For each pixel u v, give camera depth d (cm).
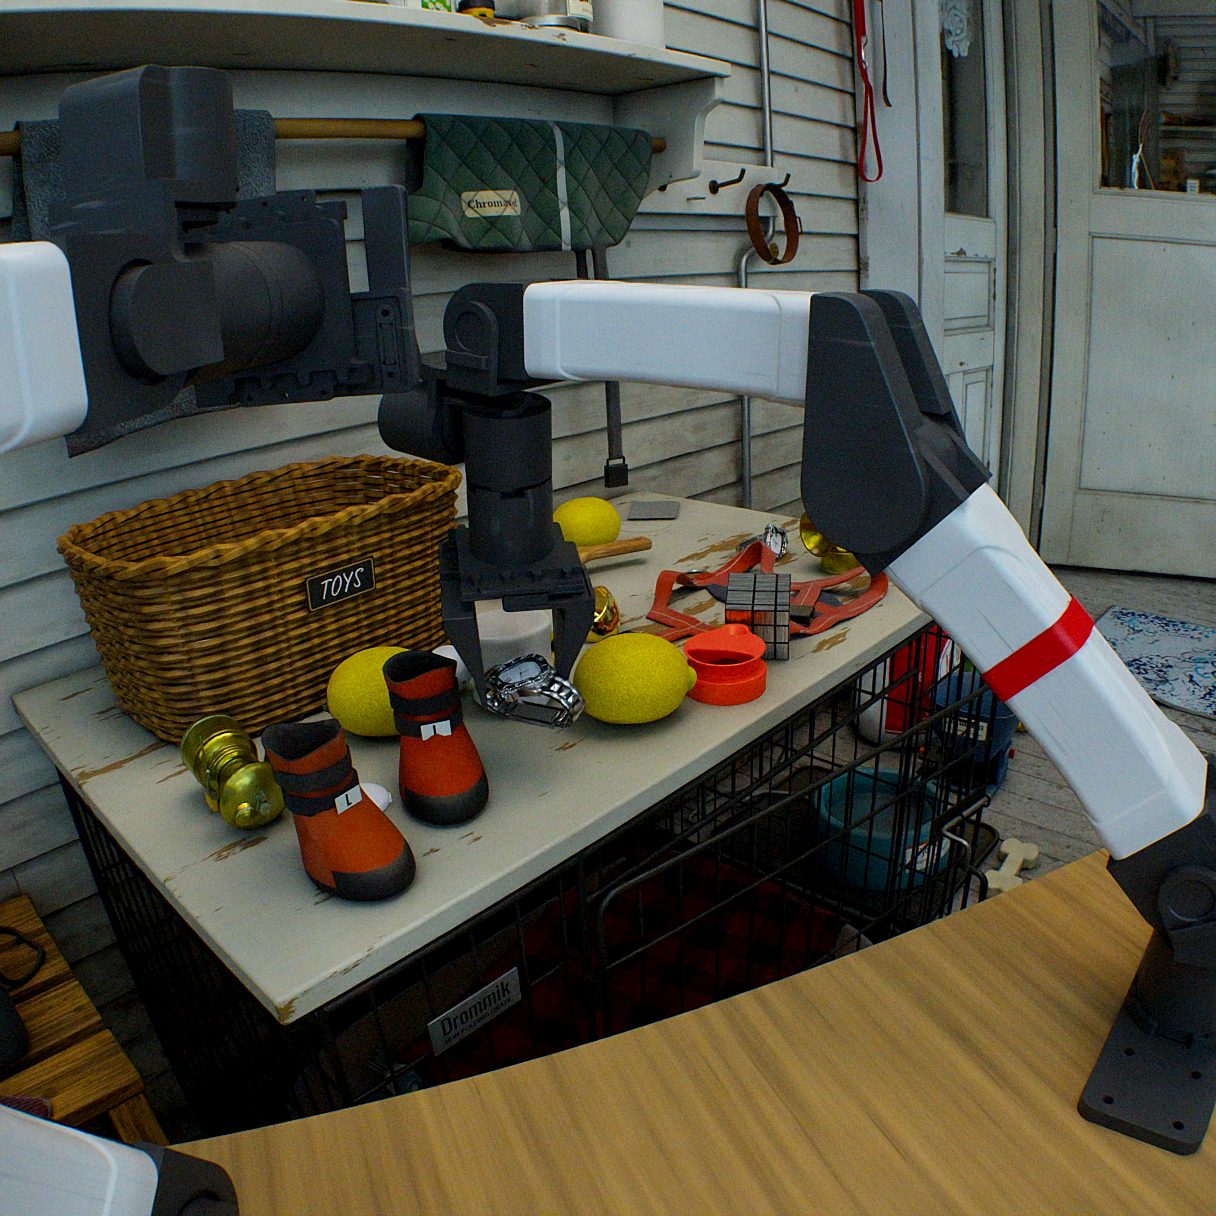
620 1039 50.5
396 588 82.8
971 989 51.8
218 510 91.8
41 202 67.5
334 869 54.2
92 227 28.4
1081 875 60.7
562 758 70.9
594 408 139.5
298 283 38.1
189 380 32.3
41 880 92.1
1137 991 46.9
